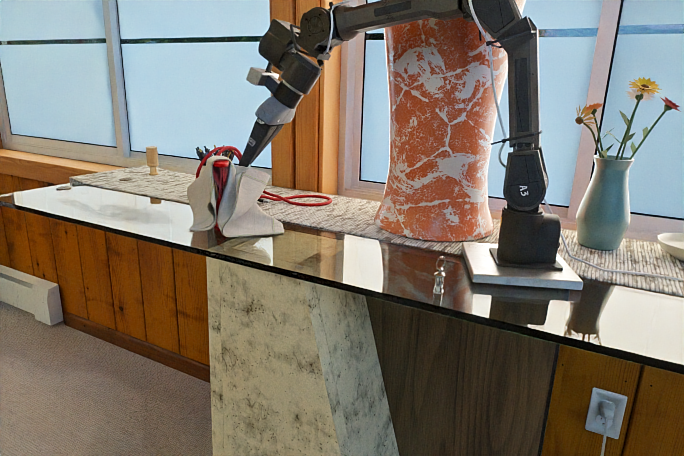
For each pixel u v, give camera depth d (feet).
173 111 5.729
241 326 2.865
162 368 6.049
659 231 3.537
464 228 3.052
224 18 5.075
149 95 5.855
